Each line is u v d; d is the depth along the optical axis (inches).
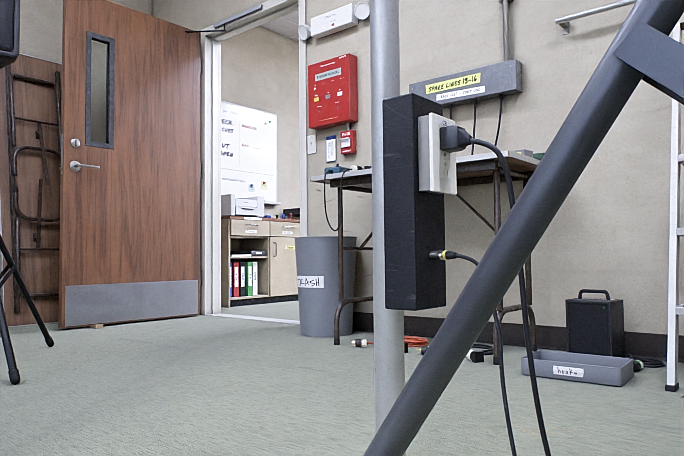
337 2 130.11
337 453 46.78
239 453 47.02
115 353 96.75
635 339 87.88
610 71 10.82
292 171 228.42
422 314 112.93
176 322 141.69
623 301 89.26
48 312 142.83
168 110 150.69
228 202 183.65
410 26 116.90
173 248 150.18
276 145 221.13
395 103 32.96
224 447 48.53
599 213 91.97
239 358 90.80
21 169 144.12
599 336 82.33
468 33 108.25
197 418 57.33
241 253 194.02
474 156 83.79
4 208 139.34
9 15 87.50
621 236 89.73
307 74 135.61
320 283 113.25
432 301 33.02
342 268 105.18
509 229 12.05
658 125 86.84
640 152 88.34
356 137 125.26
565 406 60.39
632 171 88.99
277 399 64.59
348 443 49.24
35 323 140.00
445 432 52.00
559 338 95.36
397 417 13.72
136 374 79.20
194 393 67.84
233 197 183.64
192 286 154.11
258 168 213.52
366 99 123.77
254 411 59.70
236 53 207.95
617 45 10.79
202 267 159.22
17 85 147.18
